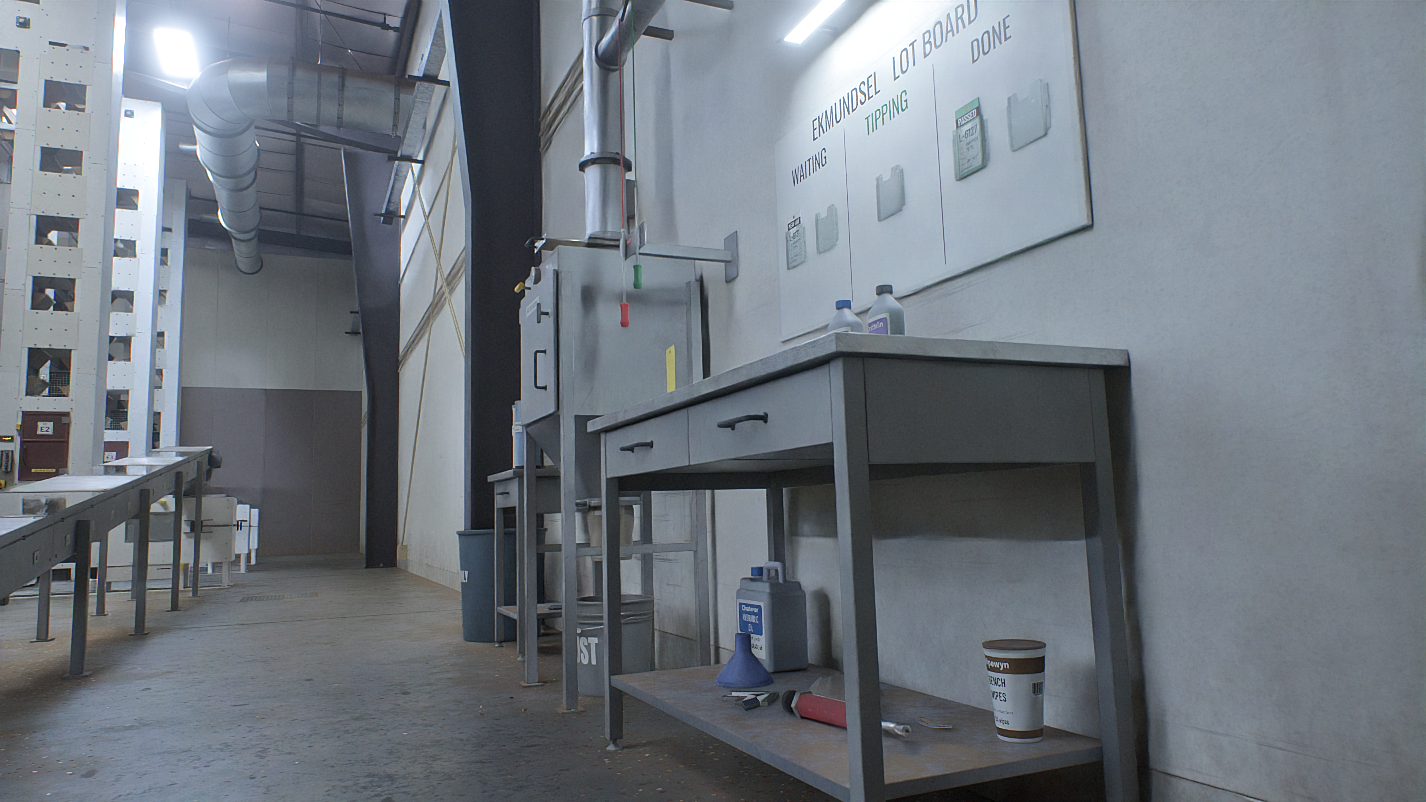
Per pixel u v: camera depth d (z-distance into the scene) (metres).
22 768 2.507
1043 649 1.685
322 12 12.130
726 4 3.268
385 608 6.988
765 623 2.479
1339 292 1.341
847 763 1.565
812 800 2.016
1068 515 1.803
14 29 10.001
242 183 13.873
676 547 3.244
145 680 3.935
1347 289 1.331
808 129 2.740
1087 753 1.613
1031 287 1.909
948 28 2.150
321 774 2.352
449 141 9.758
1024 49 1.920
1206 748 1.519
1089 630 1.749
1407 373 1.256
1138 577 1.650
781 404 1.646
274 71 11.180
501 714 3.009
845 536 1.441
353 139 14.294
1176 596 1.578
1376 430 1.291
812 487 2.703
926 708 1.976
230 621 6.361
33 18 10.086
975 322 2.065
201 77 11.286
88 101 10.205
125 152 13.559
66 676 4.048
